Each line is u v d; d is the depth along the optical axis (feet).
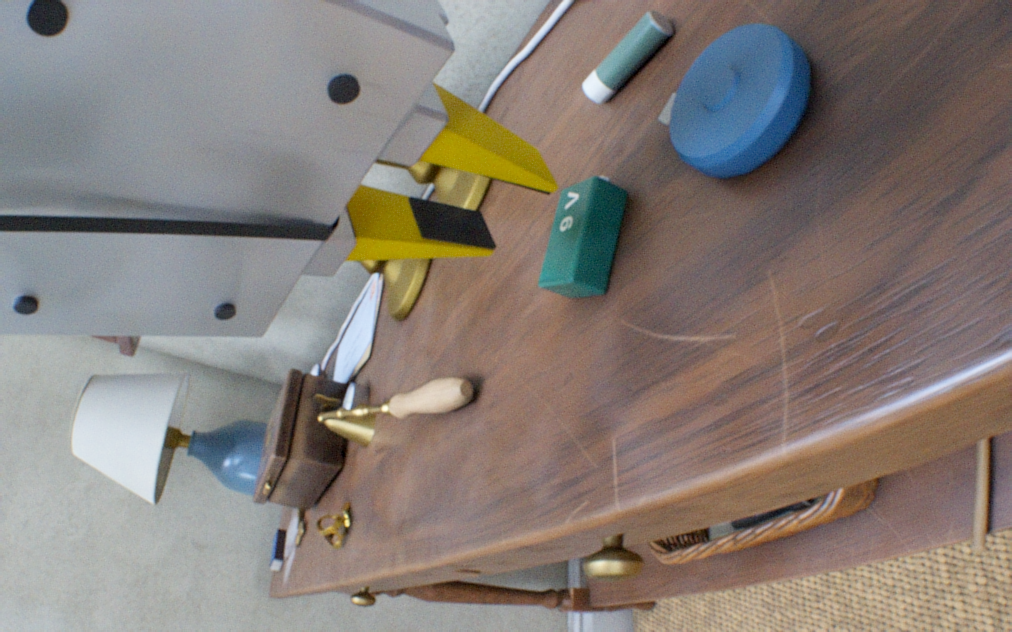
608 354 0.652
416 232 0.572
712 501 0.499
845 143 0.413
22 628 2.095
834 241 0.406
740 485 0.451
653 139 0.685
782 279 0.448
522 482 0.745
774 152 0.478
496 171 0.508
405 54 0.306
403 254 0.572
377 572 1.191
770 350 0.441
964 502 1.675
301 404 1.789
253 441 2.570
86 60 0.223
